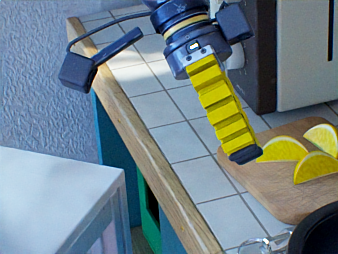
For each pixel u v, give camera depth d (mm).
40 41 1786
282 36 1284
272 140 1234
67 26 1705
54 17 1772
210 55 716
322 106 1383
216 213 1173
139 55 1562
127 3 1805
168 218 1255
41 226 1130
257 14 1258
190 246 1172
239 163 755
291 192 1171
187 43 726
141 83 1478
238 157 706
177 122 1369
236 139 700
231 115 700
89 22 1688
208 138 1326
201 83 708
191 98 1427
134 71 1514
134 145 1365
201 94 713
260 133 1294
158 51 1571
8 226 1134
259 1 1249
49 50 1800
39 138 1882
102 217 1193
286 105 1340
